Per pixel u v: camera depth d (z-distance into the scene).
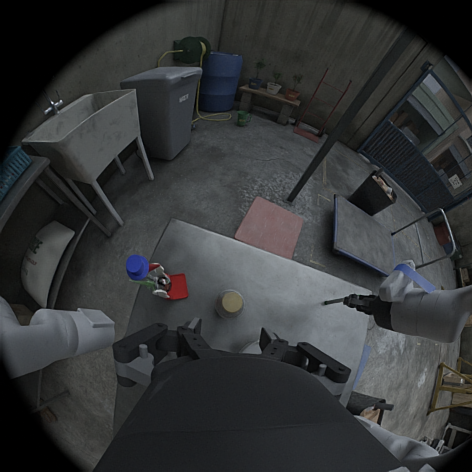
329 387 0.071
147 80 0.486
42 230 0.436
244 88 1.474
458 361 1.769
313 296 0.455
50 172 0.289
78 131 0.296
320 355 0.103
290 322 0.417
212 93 1.423
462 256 2.472
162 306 0.349
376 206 1.417
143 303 0.337
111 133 0.493
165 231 0.403
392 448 0.160
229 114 1.782
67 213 0.619
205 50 0.769
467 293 0.085
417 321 0.144
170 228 0.409
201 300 0.380
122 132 0.566
